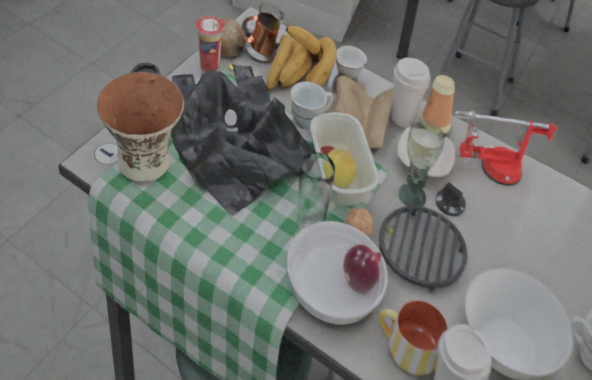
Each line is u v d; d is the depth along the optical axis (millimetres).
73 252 2302
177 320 1437
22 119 2689
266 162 1442
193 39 3166
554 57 3424
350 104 1664
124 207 1397
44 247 2301
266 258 1353
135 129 1476
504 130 2998
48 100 2779
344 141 1589
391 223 1461
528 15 3660
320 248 1371
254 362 1335
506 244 1461
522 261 1435
